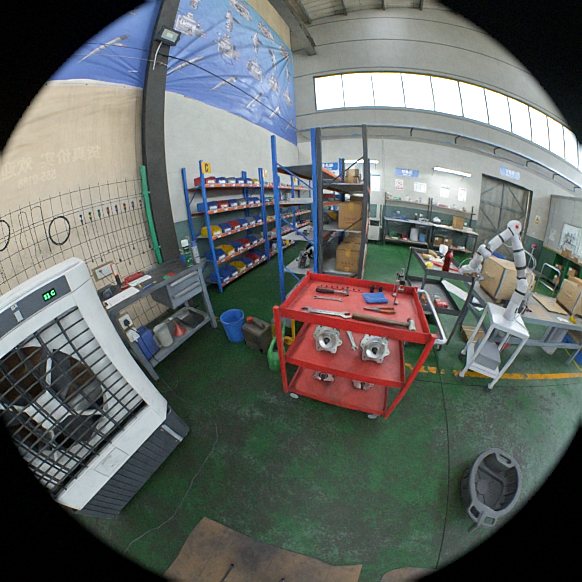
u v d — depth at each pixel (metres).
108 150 1.075
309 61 3.470
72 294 0.337
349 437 0.918
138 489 0.417
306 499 0.584
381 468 0.688
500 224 3.665
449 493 0.390
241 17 1.235
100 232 1.309
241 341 1.823
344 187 1.843
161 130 1.339
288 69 3.542
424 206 4.609
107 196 1.275
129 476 0.405
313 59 3.385
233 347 1.742
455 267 1.353
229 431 0.978
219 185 2.327
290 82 3.878
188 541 0.265
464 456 0.552
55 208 0.755
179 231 2.340
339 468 0.739
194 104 1.790
